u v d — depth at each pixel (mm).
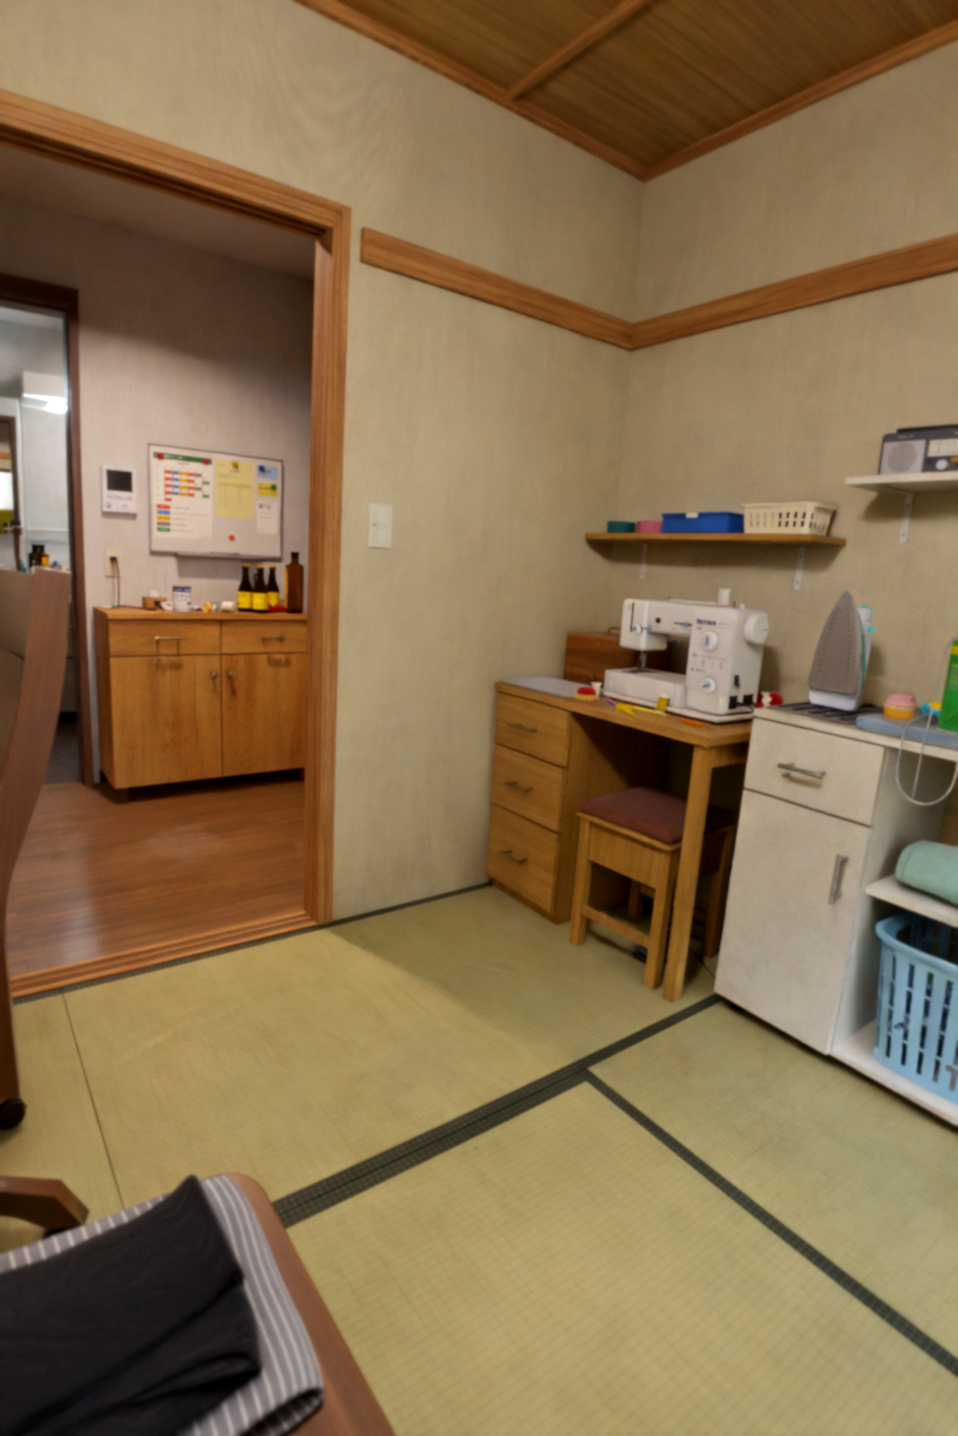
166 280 3024
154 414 3105
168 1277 622
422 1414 878
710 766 1714
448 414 2042
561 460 2314
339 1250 1100
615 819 1922
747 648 1822
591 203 2186
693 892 1778
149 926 2041
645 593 2423
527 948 2059
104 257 2874
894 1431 873
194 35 1489
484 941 2084
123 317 2959
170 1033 1587
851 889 1507
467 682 2267
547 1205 1207
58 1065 1457
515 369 2144
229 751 3227
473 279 1981
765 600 2068
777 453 2003
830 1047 1583
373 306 1850
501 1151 1319
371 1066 1528
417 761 2214
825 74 1757
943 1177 1296
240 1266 632
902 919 1593
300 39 1613
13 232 2679
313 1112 1386
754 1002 1716
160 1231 666
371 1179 1238
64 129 1391
